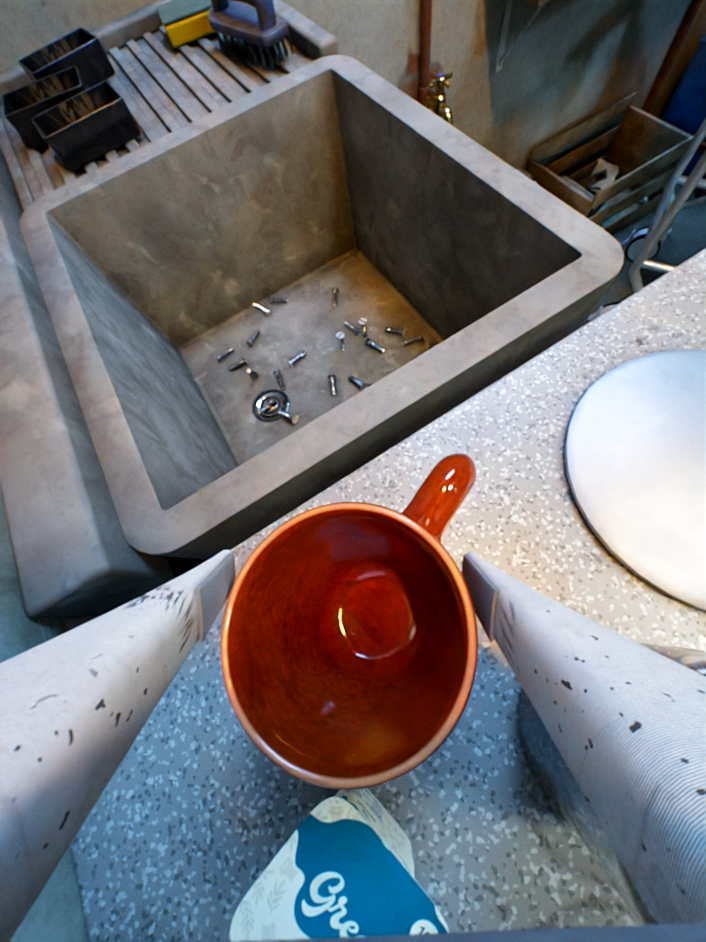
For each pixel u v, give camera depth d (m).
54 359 0.338
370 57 0.849
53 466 0.275
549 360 0.256
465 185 0.400
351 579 0.209
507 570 0.210
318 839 0.135
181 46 0.584
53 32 0.597
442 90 0.900
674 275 0.268
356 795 0.163
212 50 0.566
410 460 0.241
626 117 1.376
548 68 1.104
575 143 1.401
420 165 0.444
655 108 1.486
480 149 0.393
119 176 0.465
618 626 0.193
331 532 0.153
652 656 0.073
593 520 0.207
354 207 0.645
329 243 0.690
